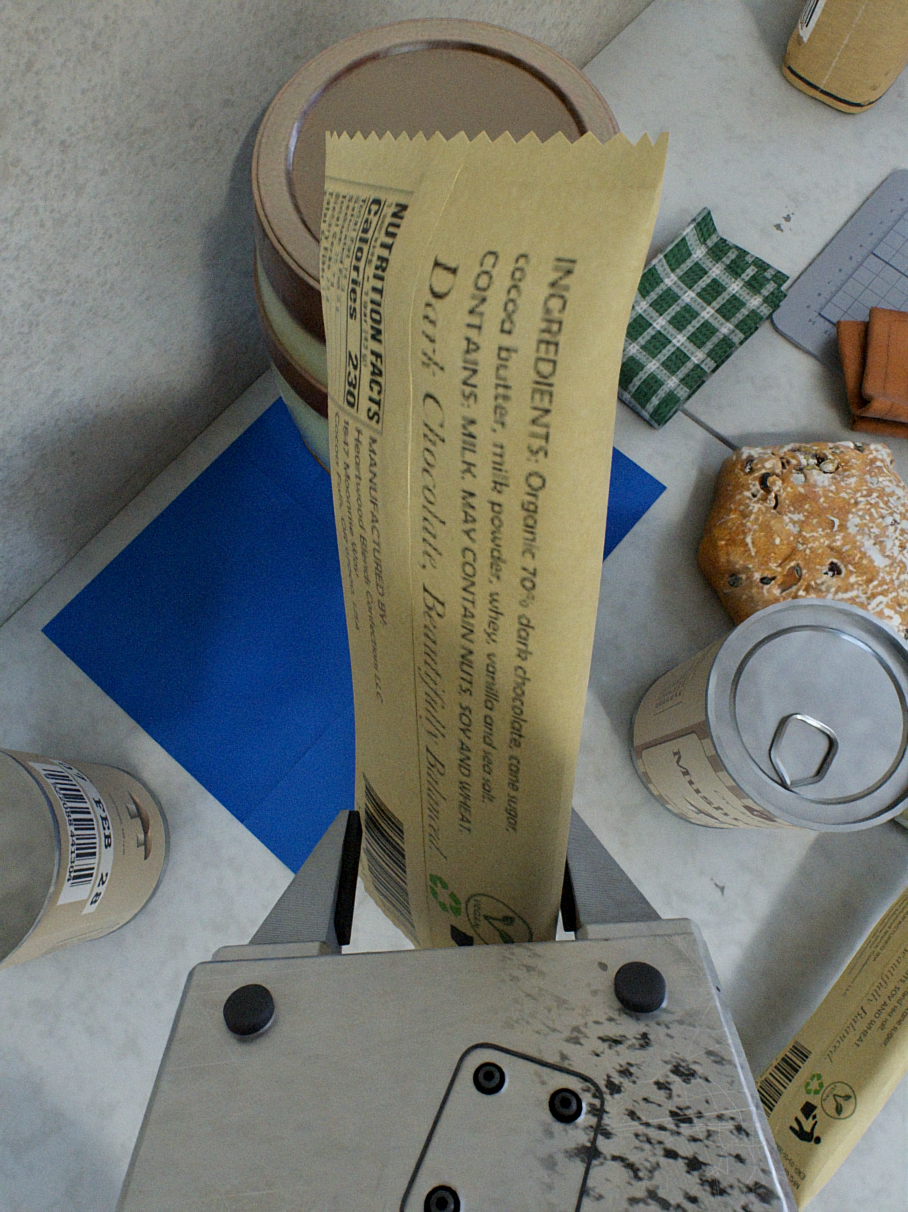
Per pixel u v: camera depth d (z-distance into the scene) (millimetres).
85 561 388
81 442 339
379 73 257
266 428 405
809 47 436
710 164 446
